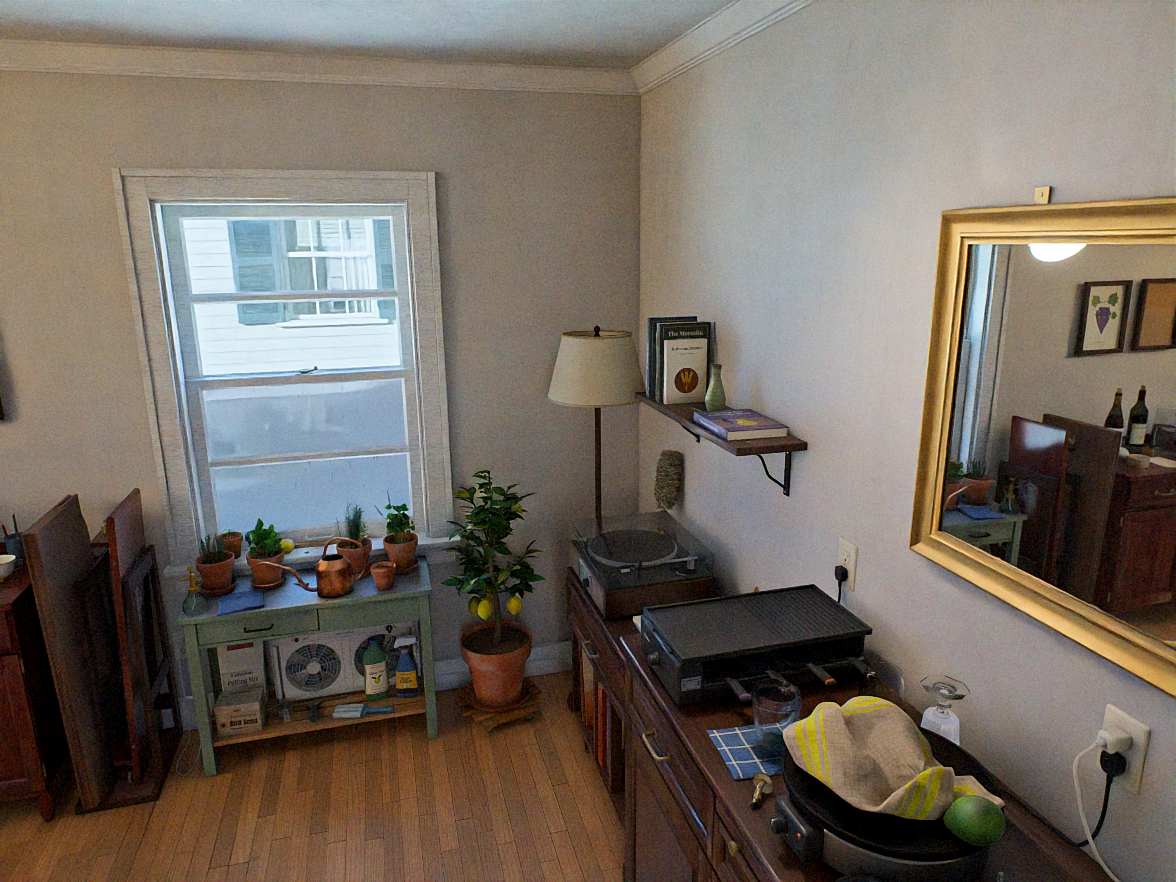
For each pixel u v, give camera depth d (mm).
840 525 1861
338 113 2684
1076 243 1160
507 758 2837
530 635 3062
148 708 2626
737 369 2330
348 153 2722
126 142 2538
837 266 1793
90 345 2647
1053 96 1204
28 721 2421
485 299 2966
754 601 1811
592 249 3032
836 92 1746
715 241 2410
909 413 1588
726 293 2363
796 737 1220
